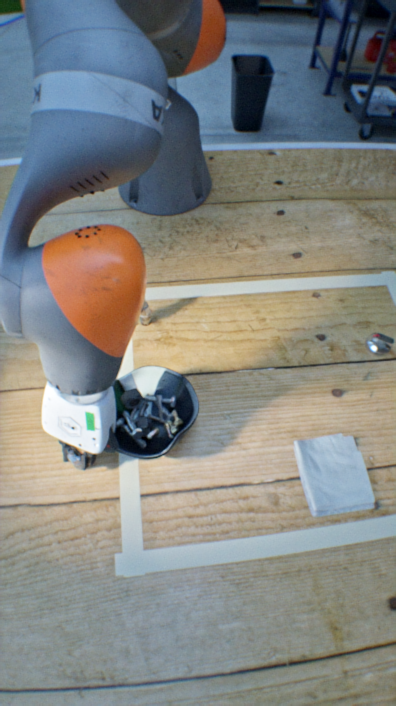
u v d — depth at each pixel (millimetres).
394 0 1955
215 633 556
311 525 633
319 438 701
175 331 808
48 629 551
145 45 352
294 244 934
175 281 872
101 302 398
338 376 765
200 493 655
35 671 523
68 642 544
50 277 389
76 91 336
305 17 3672
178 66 704
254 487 661
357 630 557
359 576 595
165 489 657
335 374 767
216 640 551
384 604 575
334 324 825
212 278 878
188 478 666
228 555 609
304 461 670
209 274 884
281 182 1045
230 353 786
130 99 350
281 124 2605
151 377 705
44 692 510
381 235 958
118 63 335
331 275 890
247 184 1037
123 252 399
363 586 588
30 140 370
